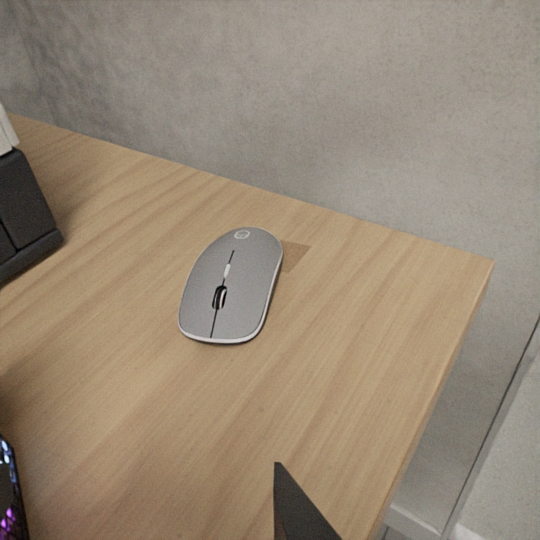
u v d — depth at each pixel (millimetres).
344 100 502
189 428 259
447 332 294
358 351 289
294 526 86
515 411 1221
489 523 1034
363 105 494
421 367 277
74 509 231
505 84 408
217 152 658
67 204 433
